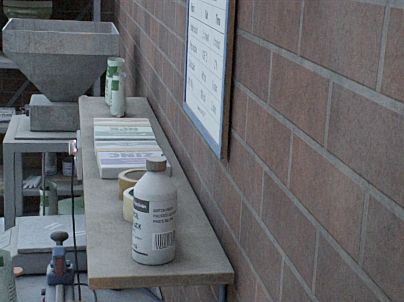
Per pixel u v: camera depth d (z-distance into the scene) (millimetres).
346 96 735
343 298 747
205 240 1331
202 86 1454
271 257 1009
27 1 4261
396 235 626
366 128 686
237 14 1213
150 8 2523
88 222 1394
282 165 955
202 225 1404
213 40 1342
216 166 1388
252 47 1113
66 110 2924
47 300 2138
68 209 4027
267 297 1031
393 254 632
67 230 2561
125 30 3663
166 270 1198
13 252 2434
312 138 837
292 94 912
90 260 1225
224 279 1204
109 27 3203
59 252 1895
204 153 1513
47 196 3049
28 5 4256
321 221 809
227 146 1266
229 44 1221
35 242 2448
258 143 1077
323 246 803
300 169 881
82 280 2434
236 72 1220
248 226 1139
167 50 2088
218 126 1297
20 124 3033
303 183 870
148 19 2589
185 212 1470
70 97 2955
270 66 1013
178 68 1876
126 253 1258
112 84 2271
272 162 1003
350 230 726
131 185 1499
